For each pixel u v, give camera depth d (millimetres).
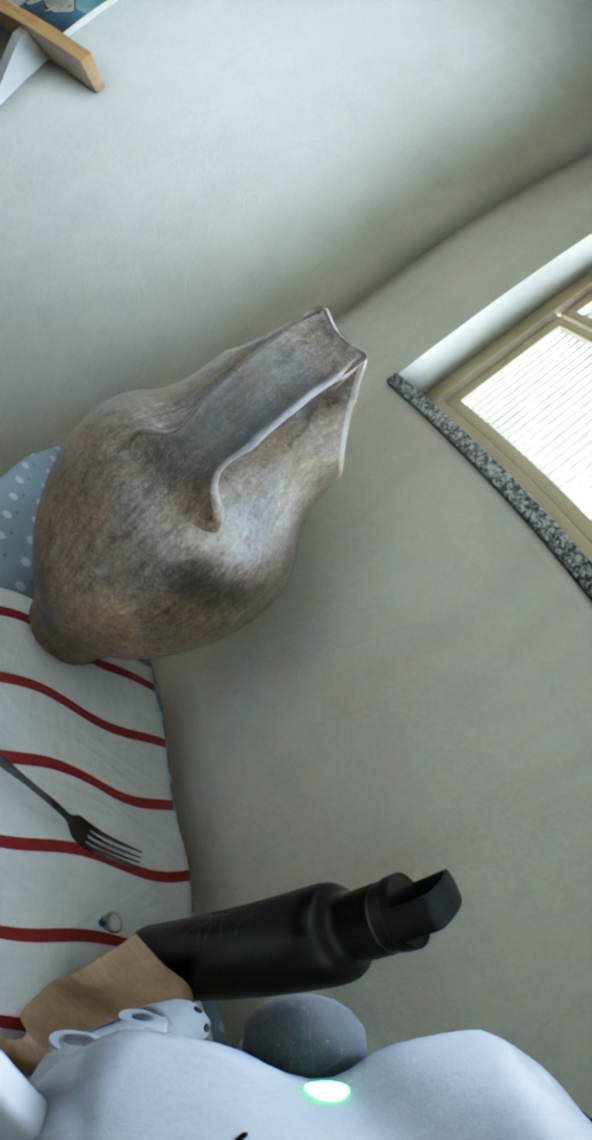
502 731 312
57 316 633
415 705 370
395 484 498
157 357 742
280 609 524
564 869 231
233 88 429
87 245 566
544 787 271
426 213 644
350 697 414
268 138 507
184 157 503
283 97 454
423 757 343
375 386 602
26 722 354
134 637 348
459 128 518
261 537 337
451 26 346
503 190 616
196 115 453
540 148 543
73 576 320
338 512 535
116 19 280
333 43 382
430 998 231
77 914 267
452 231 675
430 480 468
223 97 438
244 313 726
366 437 565
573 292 508
